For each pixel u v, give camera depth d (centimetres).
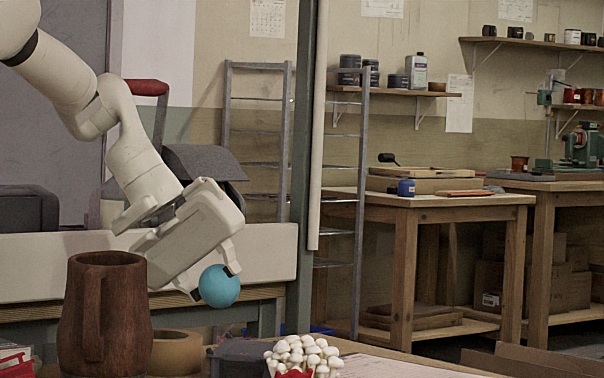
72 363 178.3
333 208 615.4
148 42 555.1
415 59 650.5
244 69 592.0
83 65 179.5
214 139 583.3
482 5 700.2
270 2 598.9
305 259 237.9
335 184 636.4
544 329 646.4
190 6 568.7
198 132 576.9
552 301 685.6
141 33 552.3
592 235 725.8
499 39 673.9
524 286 668.3
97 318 173.7
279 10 602.9
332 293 640.7
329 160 632.4
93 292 173.4
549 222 642.4
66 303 180.3
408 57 651.8
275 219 611.7
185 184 233.2
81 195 538.6
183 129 571.2
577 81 762.9
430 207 592.2
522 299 669.2
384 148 657.6
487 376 202.7
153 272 192.0
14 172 516.6
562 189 642.4
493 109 713.1
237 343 190.3
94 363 177.0
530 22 728.5
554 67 747.1
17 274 198.2
